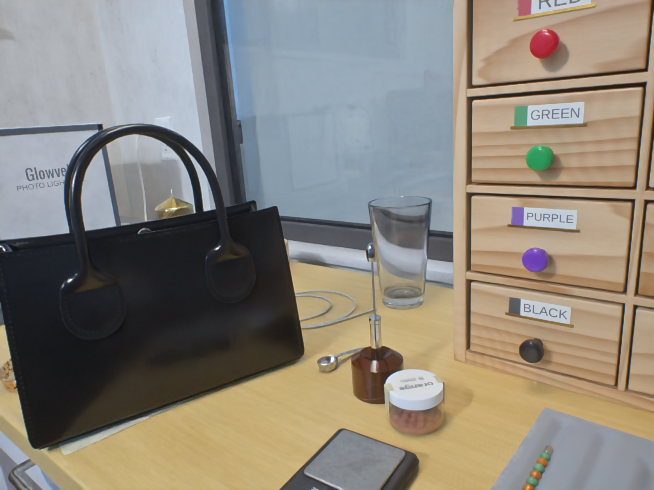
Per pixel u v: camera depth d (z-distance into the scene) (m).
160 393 0.465
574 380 0.454
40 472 0.563
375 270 0.945
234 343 0.500
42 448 0.421
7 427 0.484
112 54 1.362
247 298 0.504
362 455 0.368
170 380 0.468
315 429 0.429
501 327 0.486
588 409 0.430
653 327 0.402
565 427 0.397
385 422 0.432
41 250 0.408
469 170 0.475
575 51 0.388
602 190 0.400
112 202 1.072
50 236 0.461
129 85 1.348
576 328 0.441
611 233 0.404
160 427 0.448
